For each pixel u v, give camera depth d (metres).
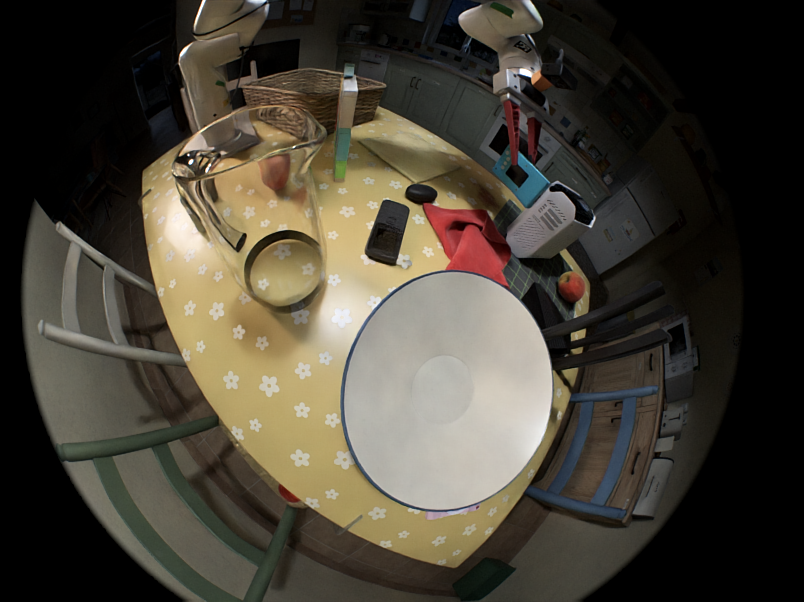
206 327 0.222
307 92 0.508
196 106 0.206
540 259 0.414
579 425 0.376
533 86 0.151
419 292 0.222
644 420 0.371
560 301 0.381
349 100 0.214
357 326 0.271
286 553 0.375
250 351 0.228
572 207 0.235
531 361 0.229
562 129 1.165
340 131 0.262
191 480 0.388
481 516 0.185
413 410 0.231
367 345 0.189
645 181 0.532
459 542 0.160
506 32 0.097
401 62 1.311
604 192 0.965
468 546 0.155
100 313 0.364
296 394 0.223
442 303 0.240
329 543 0.537
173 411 0.618
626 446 0.173
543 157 1.216
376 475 0.141
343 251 0.308
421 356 0.253
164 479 0.260
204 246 0.261
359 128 0.470
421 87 1.467
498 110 1.211
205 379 0.197
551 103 1.040
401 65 1.343
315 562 0.405
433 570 0.485
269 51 0.715
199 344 0.211
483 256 0.346
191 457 0.506
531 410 0.203
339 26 1.072
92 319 0.287
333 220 0.326
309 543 0.512
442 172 0.441
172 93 0.790
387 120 0.525
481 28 0.110
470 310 0.250
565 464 0.318
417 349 0.245
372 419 0.176
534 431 0.184
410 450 0.184
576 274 0.337
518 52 0.124
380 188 0.378
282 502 0.604
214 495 0.428
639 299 0.095
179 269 0.237
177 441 0.499
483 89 1.134
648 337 0.093
